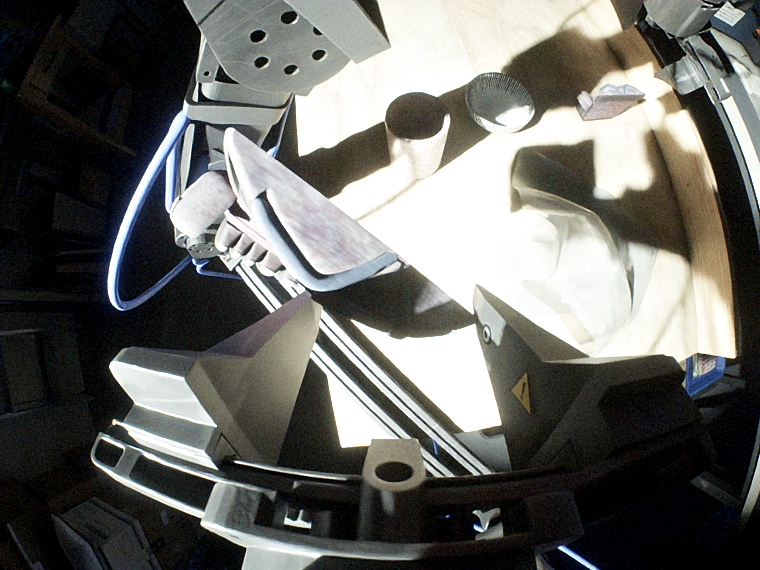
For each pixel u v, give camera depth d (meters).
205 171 0.179
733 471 0.859
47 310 1.004
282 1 0.069
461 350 0.384
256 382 0.076
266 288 0.392
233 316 1.248
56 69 0.684
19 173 0.583
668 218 0.366
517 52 0.413
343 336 0.378
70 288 0.949
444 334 0.116
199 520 0.926
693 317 0.347
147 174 0.121
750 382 0.610
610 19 0.357
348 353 0.376
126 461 0.050
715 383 0.801
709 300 0.313
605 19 0.370
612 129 0.388
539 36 0.413
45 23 0.701
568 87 0.400
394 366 0.390
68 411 1.029
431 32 0.430
